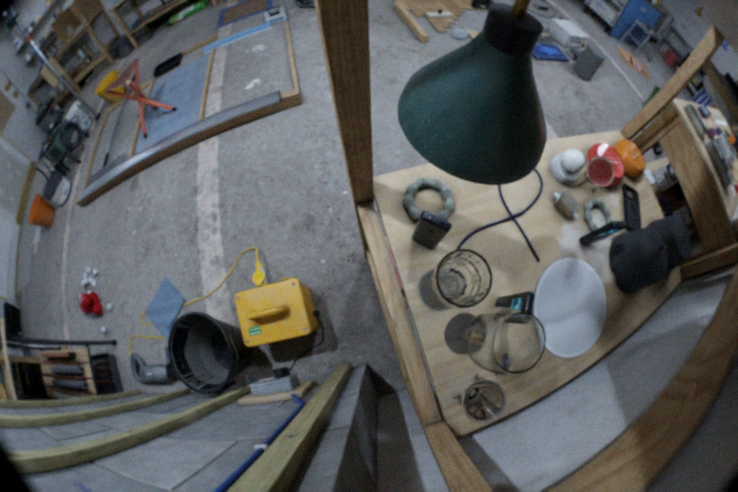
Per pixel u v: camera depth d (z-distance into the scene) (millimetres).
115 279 1106
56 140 1041
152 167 1327
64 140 1117
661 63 2109
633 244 456
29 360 533
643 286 443
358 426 442
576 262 525
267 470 211
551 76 1578
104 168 1293
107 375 915
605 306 492
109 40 1789
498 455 353
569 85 1562
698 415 90
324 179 1278
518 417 463
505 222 559
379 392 997
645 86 1737
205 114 1437
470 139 202
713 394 91
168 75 1623
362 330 1076
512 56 153
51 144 1013
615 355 481
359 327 1079
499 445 385
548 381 453
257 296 917
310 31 1682
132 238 1184
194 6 1939
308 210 1231
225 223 1212
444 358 477
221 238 1189
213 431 409
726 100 114
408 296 513
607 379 404
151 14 1713
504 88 172
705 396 102
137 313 1057
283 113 1411
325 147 1334
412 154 1322
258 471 207
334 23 194
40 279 1051
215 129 1341
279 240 1188
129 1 1463
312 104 1427
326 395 545
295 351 1044
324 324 1081
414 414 705
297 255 1168
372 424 608
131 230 1199
